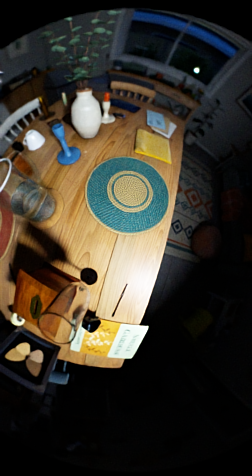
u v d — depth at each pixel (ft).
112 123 1.051
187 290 4.083
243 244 3.222
